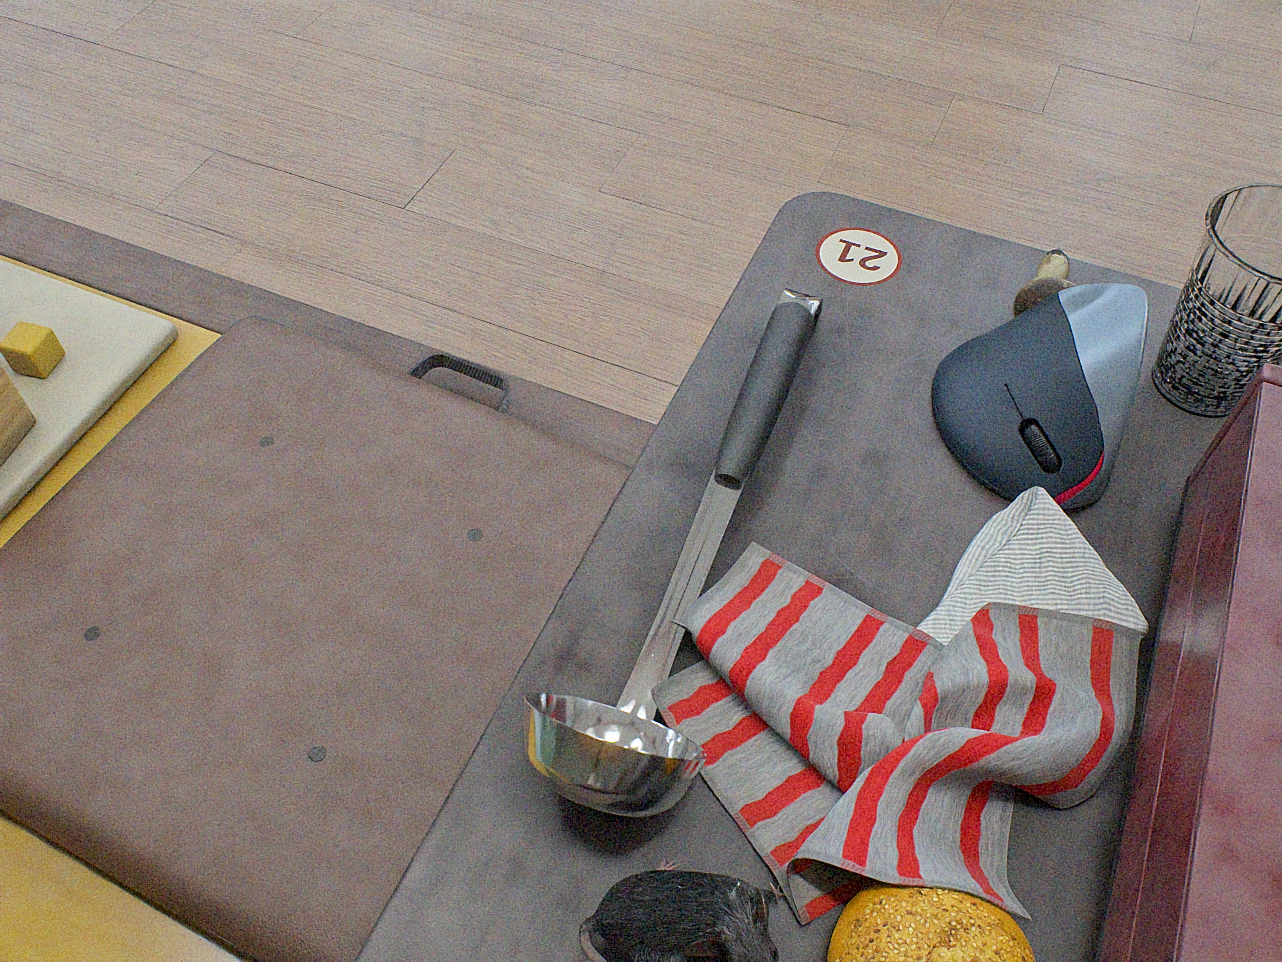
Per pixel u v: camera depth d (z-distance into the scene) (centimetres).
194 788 74.1
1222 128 173.7
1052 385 51.9
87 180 165.2
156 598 83.0
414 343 104.2
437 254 155.8
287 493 88.8
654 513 52.2
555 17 191.8
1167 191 164.5
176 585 83.6
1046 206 162.3
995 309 60.4
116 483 89.2
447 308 149.4
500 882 42.0
